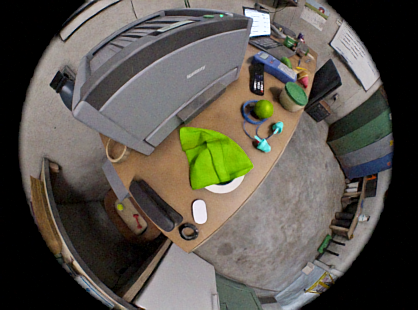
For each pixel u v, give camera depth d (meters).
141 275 0.242
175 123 0.264
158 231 0.738
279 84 0.355
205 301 0.220
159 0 0.171
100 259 0.279
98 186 0.710
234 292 0.384
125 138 0.166
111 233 0.626
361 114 0.387
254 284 0.579
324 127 1.125
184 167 0.275
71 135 0.309
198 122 0.307
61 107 0.188
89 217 0.526
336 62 0.443
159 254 0.488
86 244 0.280
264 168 0.272
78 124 0.327
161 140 0.268
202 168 0.249
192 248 0.217
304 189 0.915
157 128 0.226
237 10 0.422
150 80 0.130
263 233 0.817
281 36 0.515
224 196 0.256
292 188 0.928
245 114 0.300
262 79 0.331
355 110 0.516
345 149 0.741
